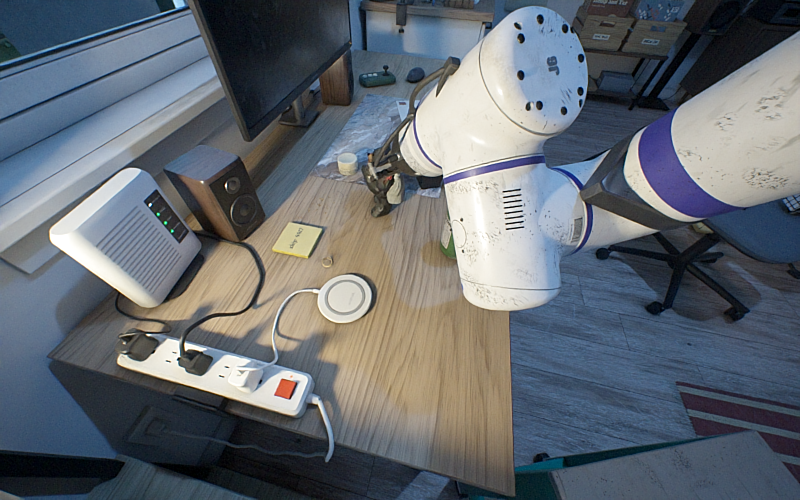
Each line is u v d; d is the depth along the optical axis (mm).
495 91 212
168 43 639
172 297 496
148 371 395
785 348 1248
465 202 272
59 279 445
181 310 487
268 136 849
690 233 1684
